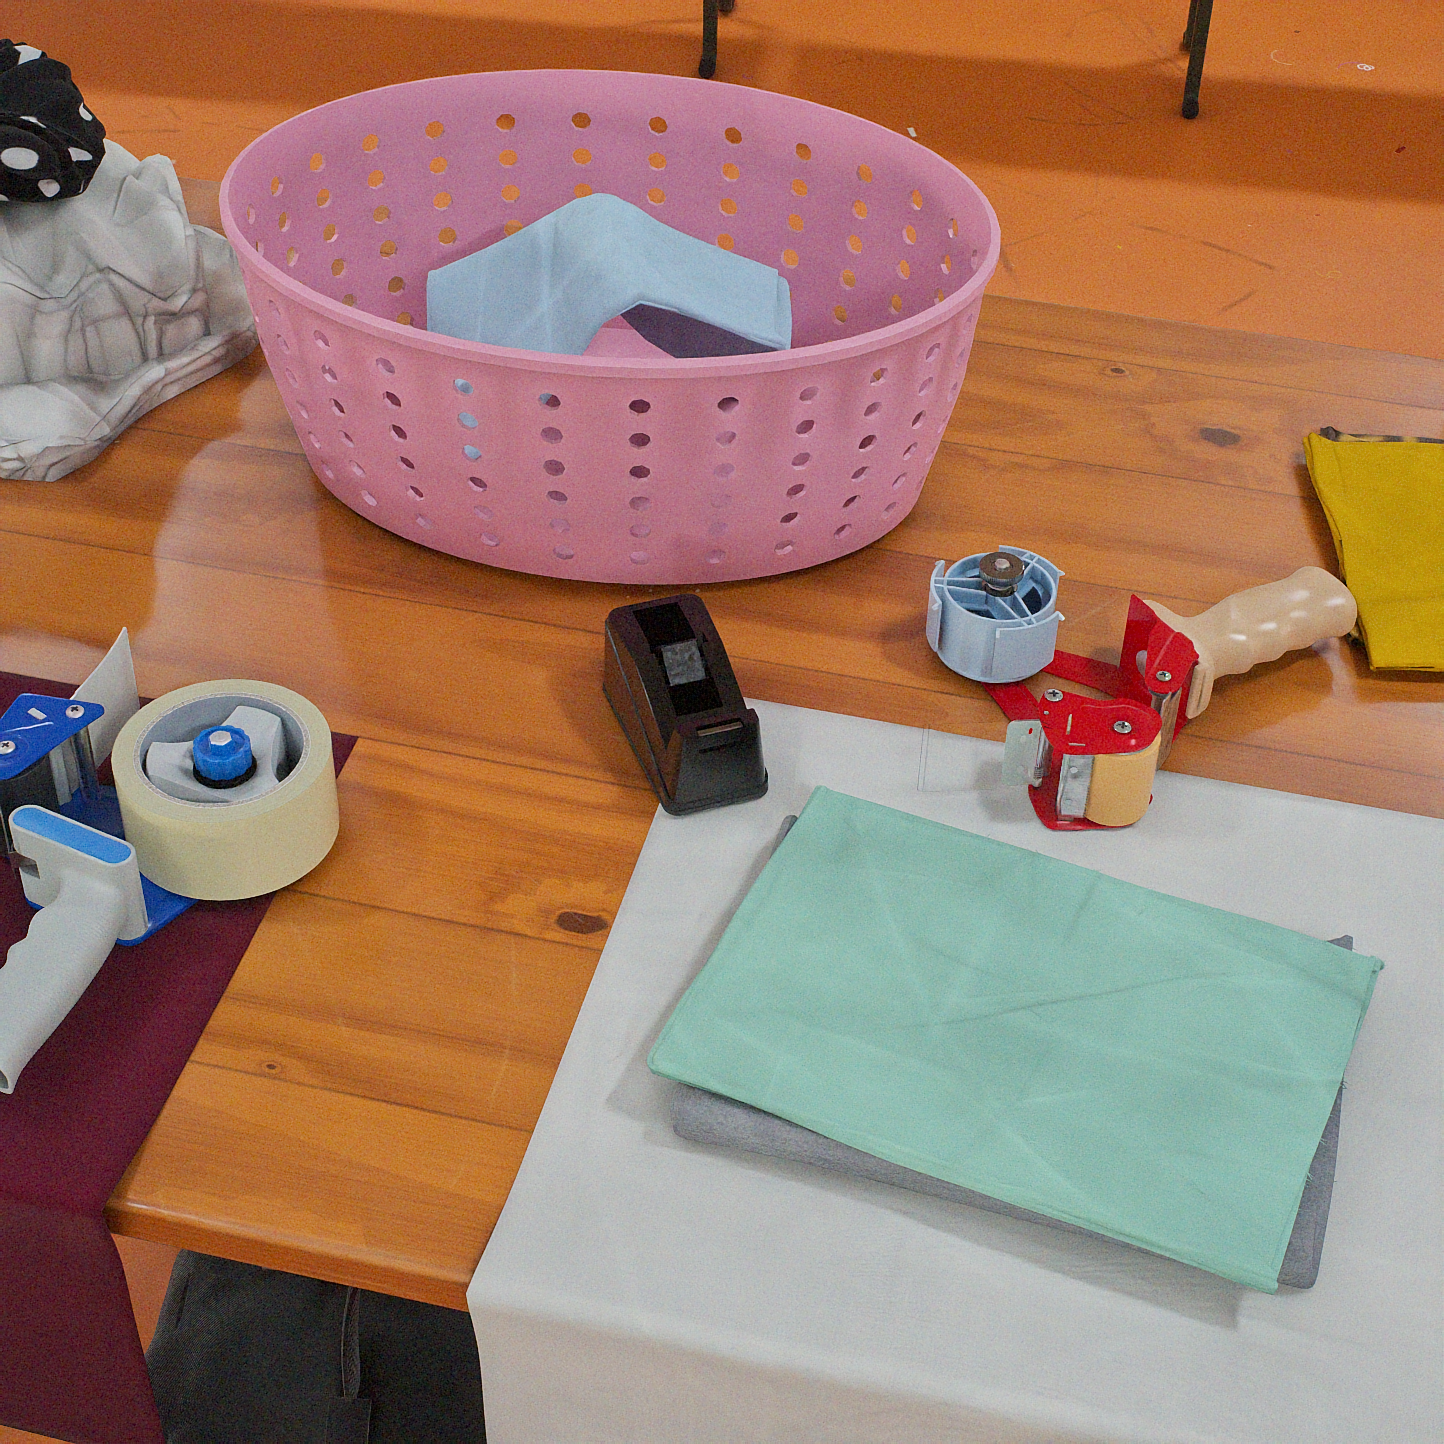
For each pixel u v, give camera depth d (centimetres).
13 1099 108.7
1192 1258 100.2
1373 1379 99.3
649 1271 102.2
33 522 139.3
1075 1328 100.8
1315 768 126.0
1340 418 148.9
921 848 116.8
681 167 146.6
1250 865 120.8
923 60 342.6
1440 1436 97.1
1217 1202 101.8
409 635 132.6
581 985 114.4
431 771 124.8
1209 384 151.3
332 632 132.7
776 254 147.5
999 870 115.6
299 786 115.5
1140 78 339.8
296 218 141.8
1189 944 112.3
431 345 123.5
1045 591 130.4
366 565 137.0
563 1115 108.7
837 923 112.9
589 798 123.6
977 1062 107.0
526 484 129.2
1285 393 150.7
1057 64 342.4
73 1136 107.1
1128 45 346.9
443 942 116.2
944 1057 107.2
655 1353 100.7
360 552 137.8
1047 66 341.9
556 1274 101.8
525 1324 101.6
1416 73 342.1
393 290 157.6
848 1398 99.6
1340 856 121.3
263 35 344.9
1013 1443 99.1
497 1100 109.3
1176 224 311.5
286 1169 106.3
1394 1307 102.0
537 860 120.3
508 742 126.5
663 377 122.3
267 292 129.9
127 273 145.3
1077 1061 107.1
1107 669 130.9
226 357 150.3
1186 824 122.8
